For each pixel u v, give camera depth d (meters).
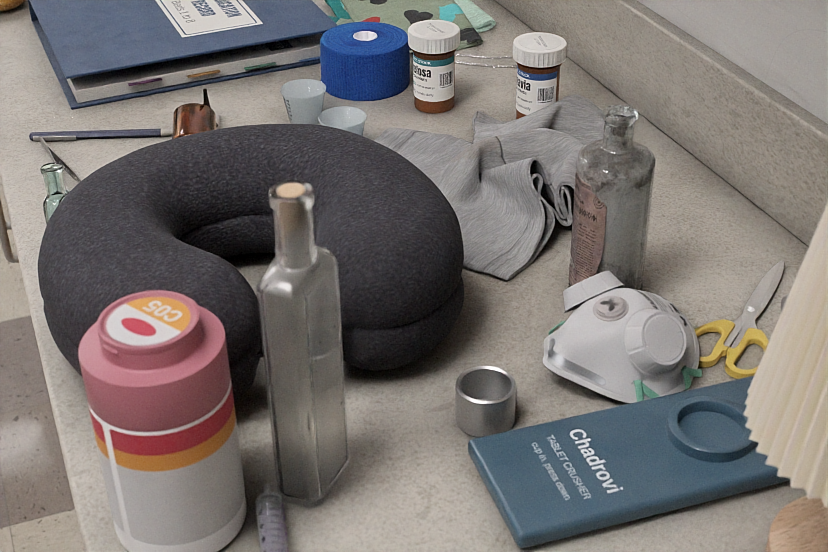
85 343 0.664
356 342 0.820
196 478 0.675
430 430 0.805
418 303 0.811
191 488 0.677
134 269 0.785
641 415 0.790
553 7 1.324
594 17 1.242
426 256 0.813
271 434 0.804
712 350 0.874
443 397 0.834
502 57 1.321
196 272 0.781
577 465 0.751
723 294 0.934
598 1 1.227
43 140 1.152
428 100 1.199
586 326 0.825
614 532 0.724
